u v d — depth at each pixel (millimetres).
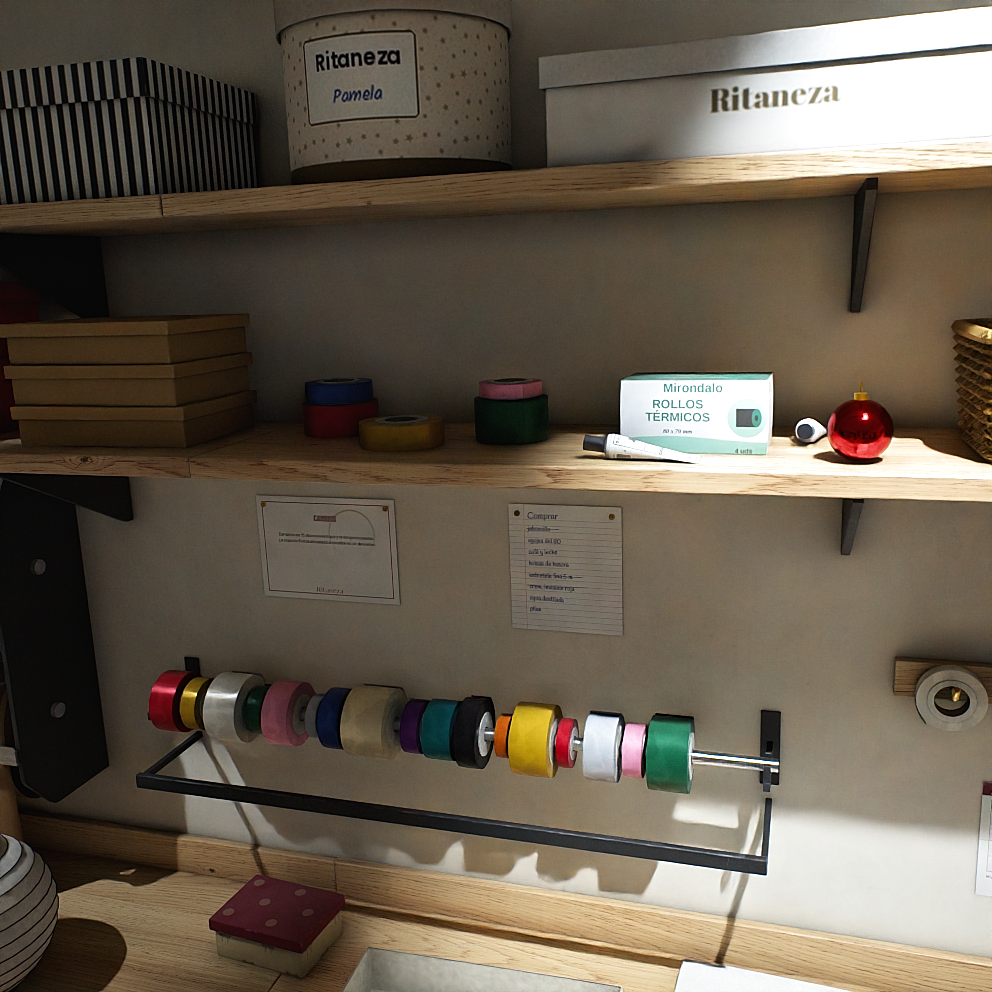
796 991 1225
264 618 1425
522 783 1358
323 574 1377
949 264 1065
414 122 958
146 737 1538
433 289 1243
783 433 1101
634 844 1159
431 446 1083
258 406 1353
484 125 997
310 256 1283
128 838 1572
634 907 1333
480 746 1240
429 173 971
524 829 1199
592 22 1120
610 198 986
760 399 968
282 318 1314
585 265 1181
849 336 1111
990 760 1165
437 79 957
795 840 1258
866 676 1187
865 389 1118
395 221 1239
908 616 1157
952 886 1211
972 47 795
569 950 1343
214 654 1465
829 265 1101
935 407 1100
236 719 1324
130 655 1512
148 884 1525
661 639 1253
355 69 949
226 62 1260
